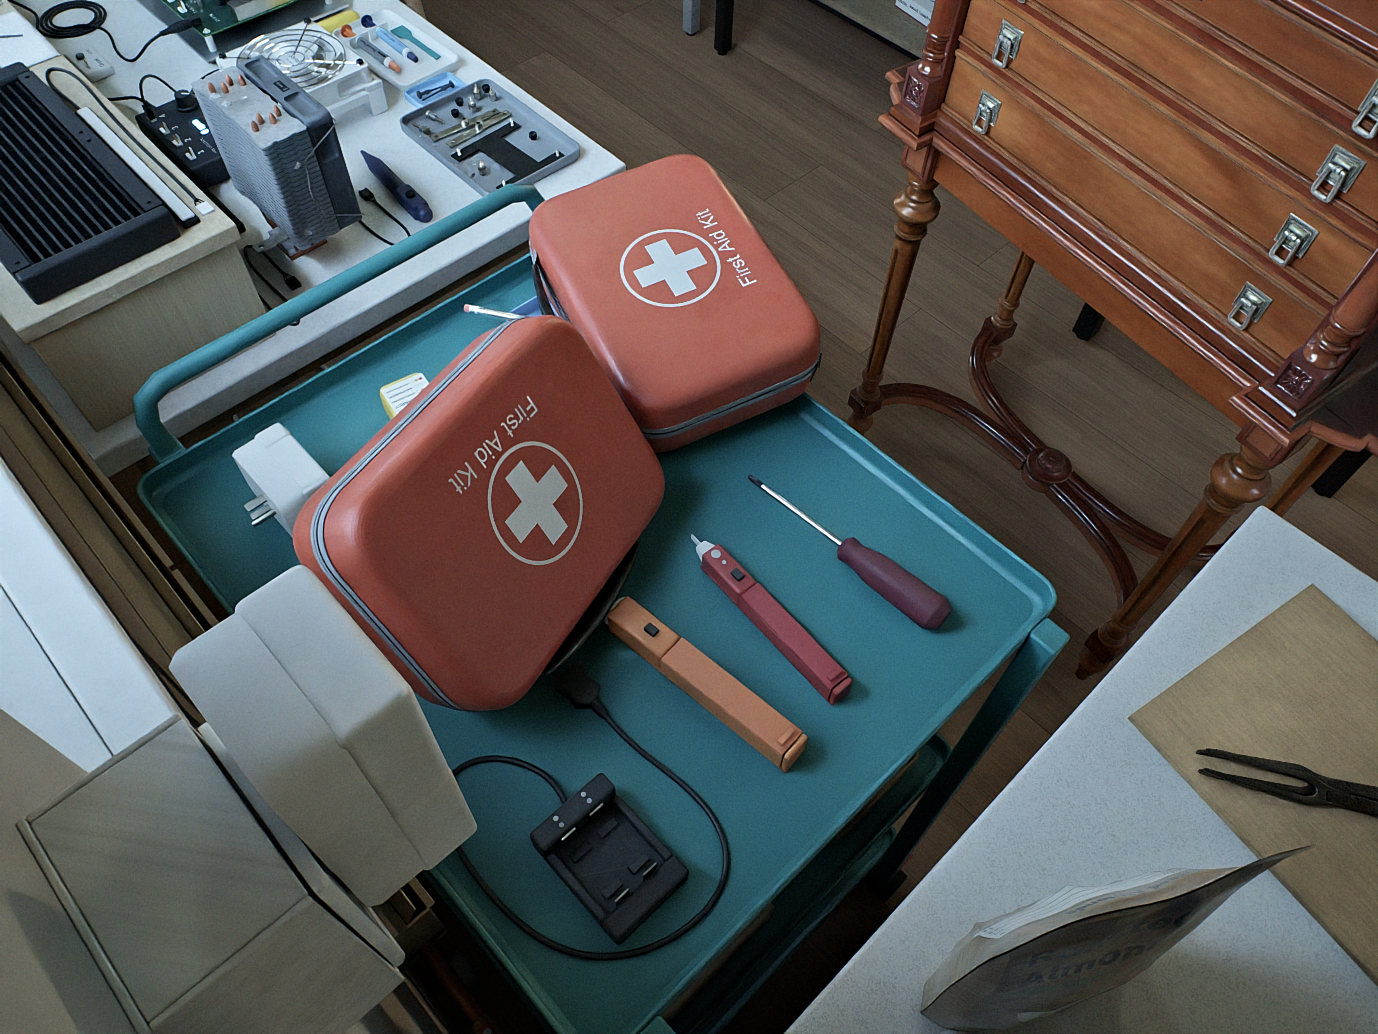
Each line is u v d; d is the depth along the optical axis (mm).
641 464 778
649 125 2378
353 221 974
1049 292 2102
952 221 2218
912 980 509
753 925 944
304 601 283
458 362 715
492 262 1101
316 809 271
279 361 933
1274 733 585
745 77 2497
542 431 702
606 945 654
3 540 567
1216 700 596
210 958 273
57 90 917
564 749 727
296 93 897
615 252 864
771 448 886
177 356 882
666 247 867
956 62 1199
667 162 914
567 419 721
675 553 823
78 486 1621
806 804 710
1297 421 999
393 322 1053
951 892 534
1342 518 1800
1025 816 558
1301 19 853
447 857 682
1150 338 1166
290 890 284
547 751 726
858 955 515
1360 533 1783
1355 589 647
